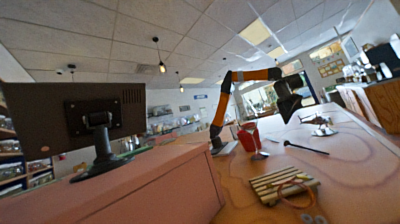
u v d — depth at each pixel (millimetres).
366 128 379
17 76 1725
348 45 3356
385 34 1883
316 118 464
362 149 284
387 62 1764
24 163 1189
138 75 3428
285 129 686
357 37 2738
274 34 3407
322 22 3464
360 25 2420
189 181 221
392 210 145
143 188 170
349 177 218
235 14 2269
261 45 3865
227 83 635
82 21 1546
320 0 2501
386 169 206
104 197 139
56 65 2102
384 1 1625
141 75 3483
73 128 303
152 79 3959
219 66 4601
